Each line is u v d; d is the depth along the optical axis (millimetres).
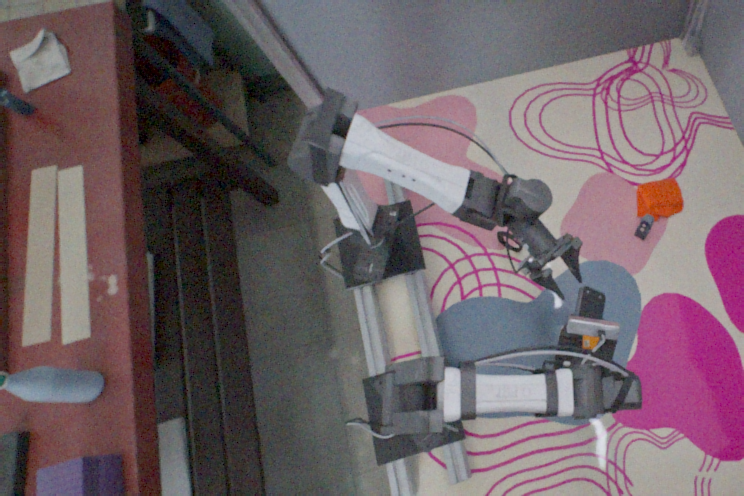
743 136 1104
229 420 1435
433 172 620
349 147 552
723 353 972
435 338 923
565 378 554
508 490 884
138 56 1606
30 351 909
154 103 1297
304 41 903
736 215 1066
